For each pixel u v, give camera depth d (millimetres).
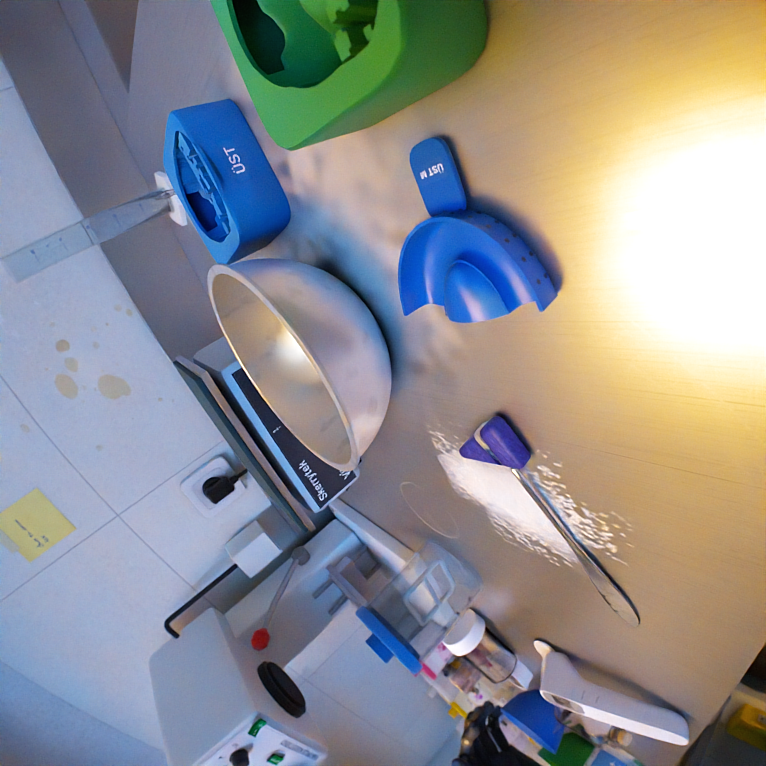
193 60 209
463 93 111
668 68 69
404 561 488
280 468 358
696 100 69
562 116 95
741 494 113
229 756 344
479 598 413
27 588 412
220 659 443
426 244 161
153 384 508
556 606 276
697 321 98
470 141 120
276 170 217
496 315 144
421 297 181
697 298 95
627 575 187
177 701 398
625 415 137
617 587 200
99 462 470
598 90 84
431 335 201
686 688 200
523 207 121
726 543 127
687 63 66
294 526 655
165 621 501
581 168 100
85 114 393
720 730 807
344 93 98
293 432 298
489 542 299
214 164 197
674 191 85
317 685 746
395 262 188
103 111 406
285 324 169
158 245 477
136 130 371
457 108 116
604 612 227
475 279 141
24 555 410
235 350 291
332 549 609
